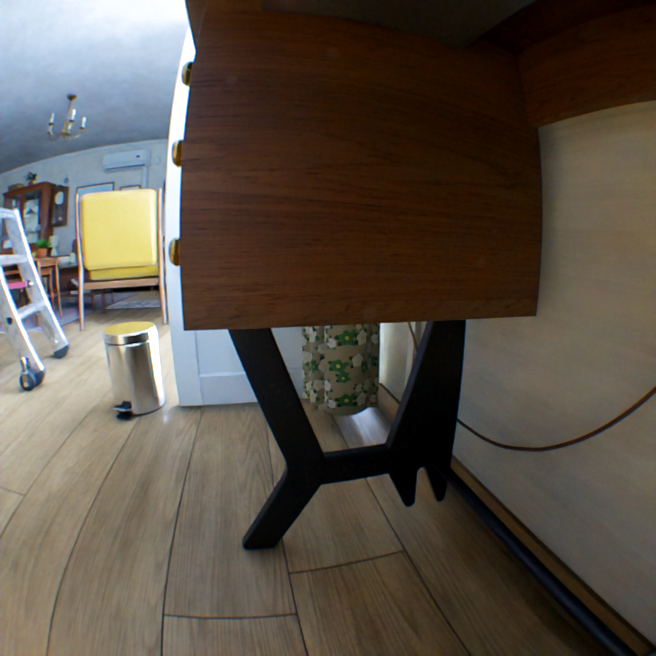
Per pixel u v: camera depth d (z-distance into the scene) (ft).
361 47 0.764
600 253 0.930
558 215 1.114
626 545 0.628
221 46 0.671
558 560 0.947
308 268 0.869
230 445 2.432
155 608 0.911
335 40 0.741
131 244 6.064
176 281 2.714
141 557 1.206
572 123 0.924
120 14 4.017
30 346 2.861
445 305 0.997
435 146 0.884
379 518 1.698
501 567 1.206
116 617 0.761
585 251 1.001
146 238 6.166
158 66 7.227
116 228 5.794
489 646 0.739
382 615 1.031
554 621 0.739
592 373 0.984
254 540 1.408
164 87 8.718
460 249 0.972
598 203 0.903
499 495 1.466
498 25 0.724
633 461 0.734
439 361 1.440
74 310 8.146
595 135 0.832
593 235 0.952
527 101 0.916
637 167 0.686
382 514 1.732
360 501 1.855
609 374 0.902
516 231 1.017
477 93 0.880
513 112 0.926
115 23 4.304
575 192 1.003
